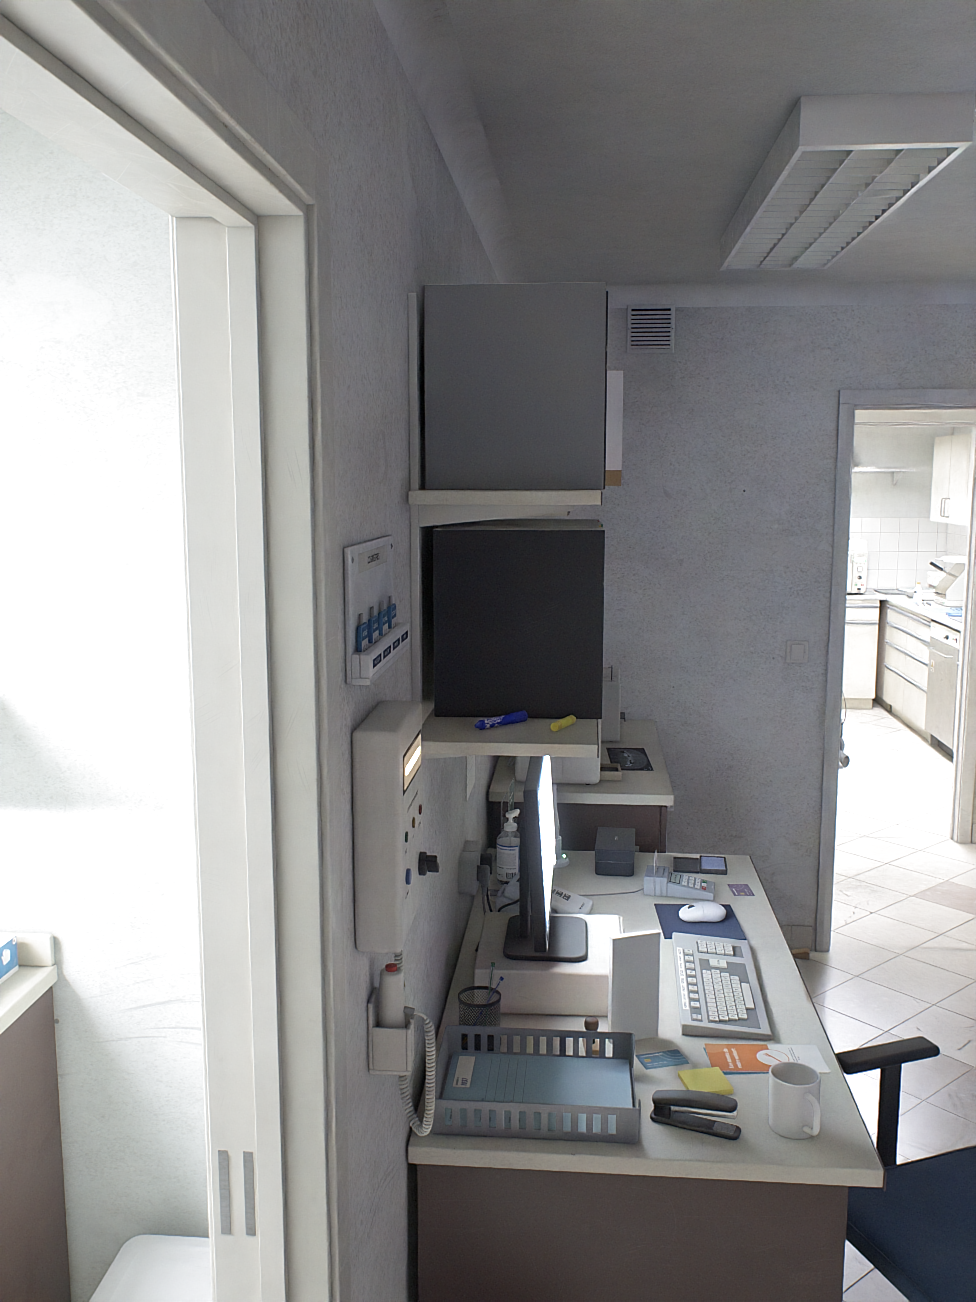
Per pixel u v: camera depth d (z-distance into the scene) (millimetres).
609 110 2121
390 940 1407
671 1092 1907
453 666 1922
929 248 3407
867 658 8849
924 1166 2258
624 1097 1955
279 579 1160
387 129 1578
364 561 1409
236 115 861
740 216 2846
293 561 1156
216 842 1208
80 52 681
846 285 4012
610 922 2515
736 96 2044
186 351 1134
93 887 2122
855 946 4448
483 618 1906
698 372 4132
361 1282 1493
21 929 2147
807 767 4308
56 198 1943
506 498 1693
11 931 2150
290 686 1176
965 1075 3490
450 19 1699
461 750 1755
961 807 5668
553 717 1922
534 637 1904
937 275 3864
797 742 4298
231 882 1213
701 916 2745
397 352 1684
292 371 1128
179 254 1121
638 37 1769
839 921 4698
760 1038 2182
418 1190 1859
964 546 8819
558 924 2470
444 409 1806
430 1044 1531
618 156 2426
